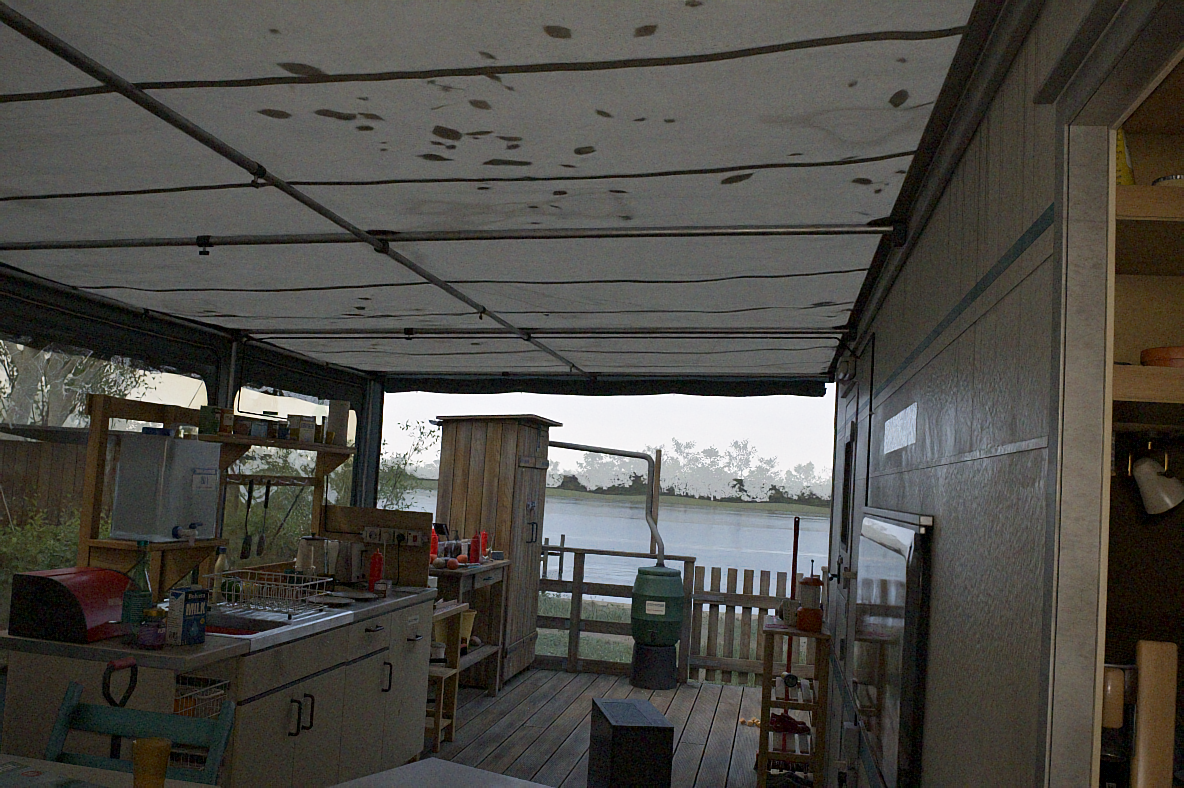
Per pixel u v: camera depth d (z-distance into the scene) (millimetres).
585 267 2846
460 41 1400
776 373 5394
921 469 2068
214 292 3261
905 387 2411
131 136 1799
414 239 2563
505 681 7174
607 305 3365
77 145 1845
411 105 1614
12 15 1297
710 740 5847
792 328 3901
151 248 2778
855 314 3613
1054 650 1016
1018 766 1137
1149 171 1446
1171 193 1161
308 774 3643
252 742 3231
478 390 5614
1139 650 1078
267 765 3336
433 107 1621
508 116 1658
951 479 1700
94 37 1415
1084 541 1020
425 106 1618
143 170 1993
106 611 3004
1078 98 1007
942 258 1920
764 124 1709
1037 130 1202
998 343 1376
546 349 4387
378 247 2551
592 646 12089
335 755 3869
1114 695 1062
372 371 5765
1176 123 1400
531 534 7411
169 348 3897
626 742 3903
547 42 1400
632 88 1540
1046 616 1037
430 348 4558
